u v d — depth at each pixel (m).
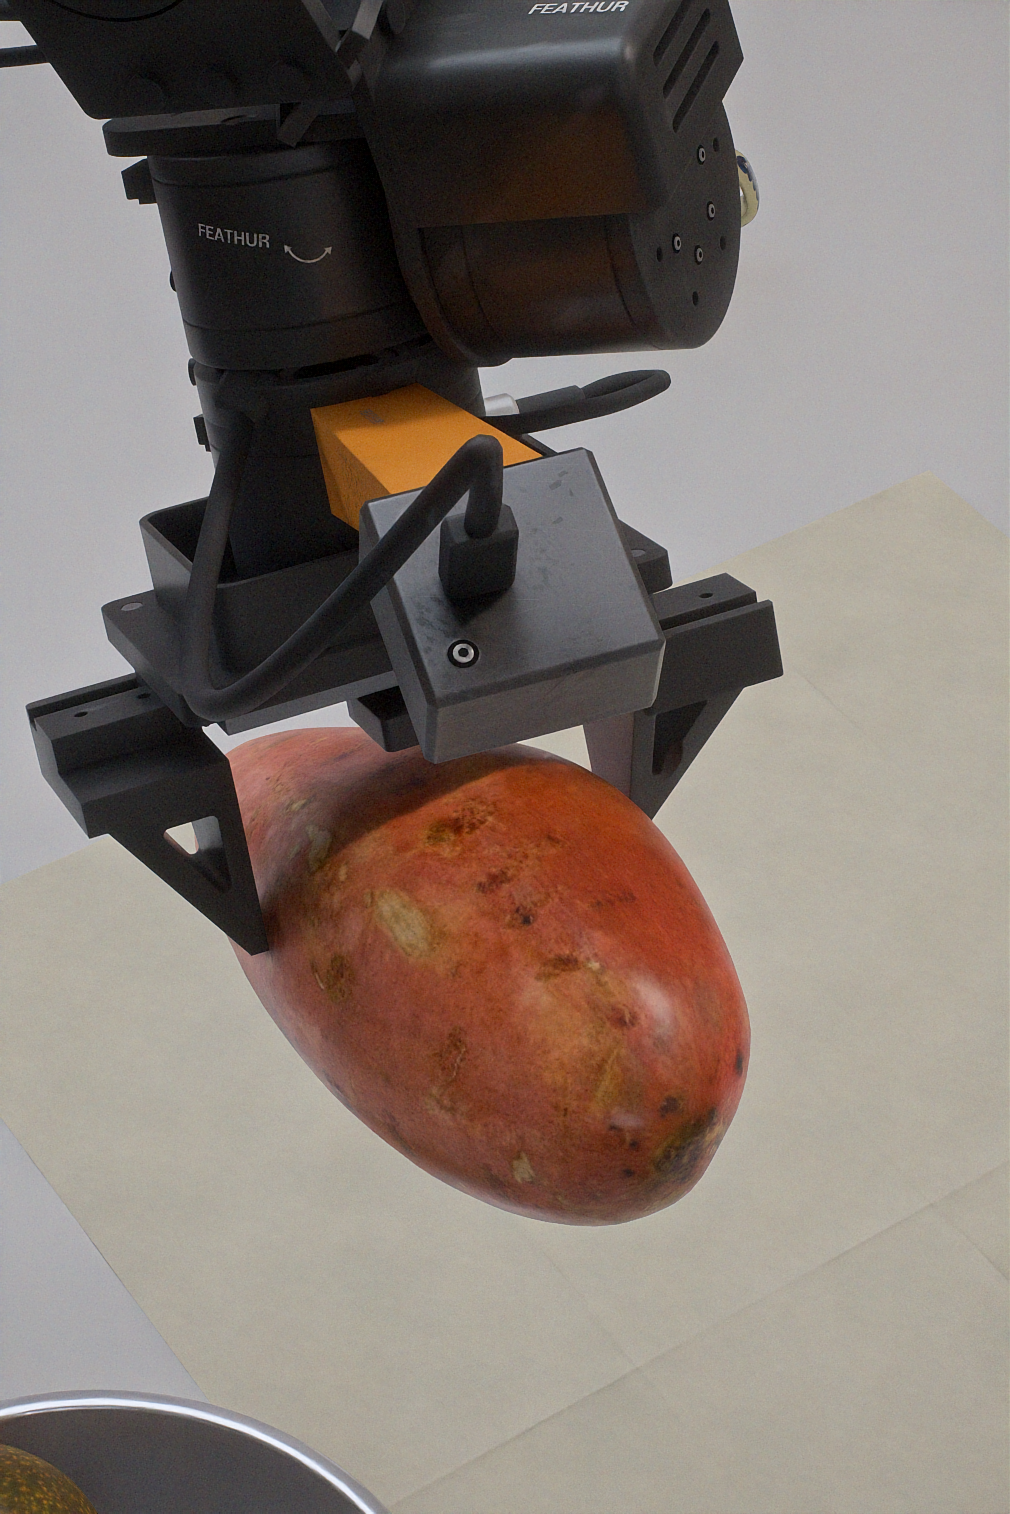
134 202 1.544
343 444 0.646
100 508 1.394
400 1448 1.076
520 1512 1.061
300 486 0.690
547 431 1.434
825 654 1.340
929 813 1.279
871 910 1.243
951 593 1.366
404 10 0.644
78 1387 1.091
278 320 0.676
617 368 1.465
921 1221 1.143
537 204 0.640
